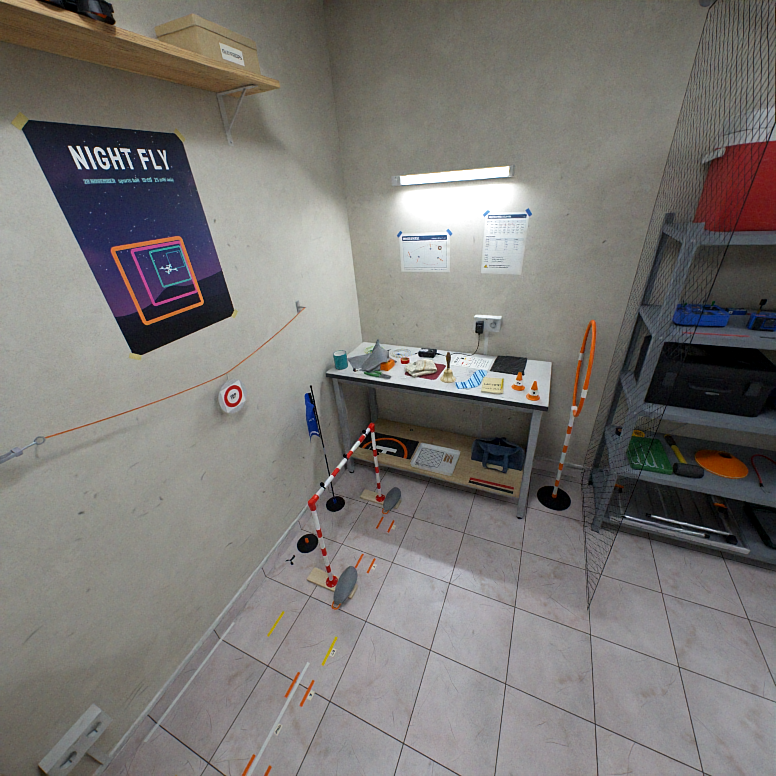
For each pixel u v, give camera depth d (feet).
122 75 3.092
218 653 4.947
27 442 2.858
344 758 3.943
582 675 4.454
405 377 6.253
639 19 4.118
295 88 4.991
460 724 4.127
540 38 4.518
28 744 3.166
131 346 3.478
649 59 4.235
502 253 5.916
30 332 2.779
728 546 5.343
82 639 3.455
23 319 2.731
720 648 4.606
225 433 4.726
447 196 5.836
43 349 2.867
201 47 3.136
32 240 2.713
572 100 4.677
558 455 7.353
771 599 5.080
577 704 4.213
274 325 5.291
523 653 4.703
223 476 4.802
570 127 4.814
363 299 7.426
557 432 7.108
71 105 2.809
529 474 5.976
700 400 4.764
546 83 4.699
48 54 2.647
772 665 4.414
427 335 7.229
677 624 4.881
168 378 3.880
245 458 5.135
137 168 3.300
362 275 7.164
